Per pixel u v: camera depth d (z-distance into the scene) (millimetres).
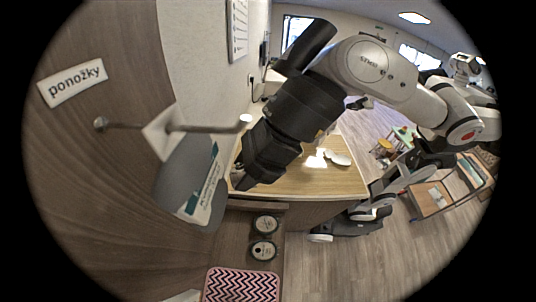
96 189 72
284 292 612
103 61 67
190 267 192
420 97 137
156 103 144
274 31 3364
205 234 290
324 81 147
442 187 1026
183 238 194
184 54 209
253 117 871
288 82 165
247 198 490
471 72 157
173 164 77
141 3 72
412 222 939
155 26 104
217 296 202
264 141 189
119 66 84
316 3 2404
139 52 100
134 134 117
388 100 127
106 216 75
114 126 76
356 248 859
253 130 236
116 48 74
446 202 855
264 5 1255
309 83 145
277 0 2501
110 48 69
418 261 578
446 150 311
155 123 65
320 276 701
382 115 2850
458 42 1233
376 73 113
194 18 197
